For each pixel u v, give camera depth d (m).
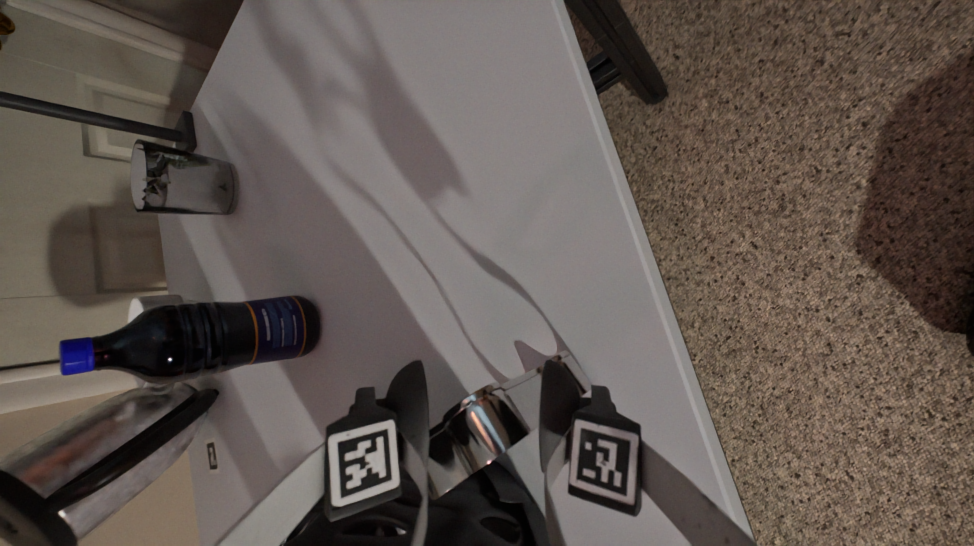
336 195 0.339
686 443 0.170
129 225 0.918
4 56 0.843
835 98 0.668
